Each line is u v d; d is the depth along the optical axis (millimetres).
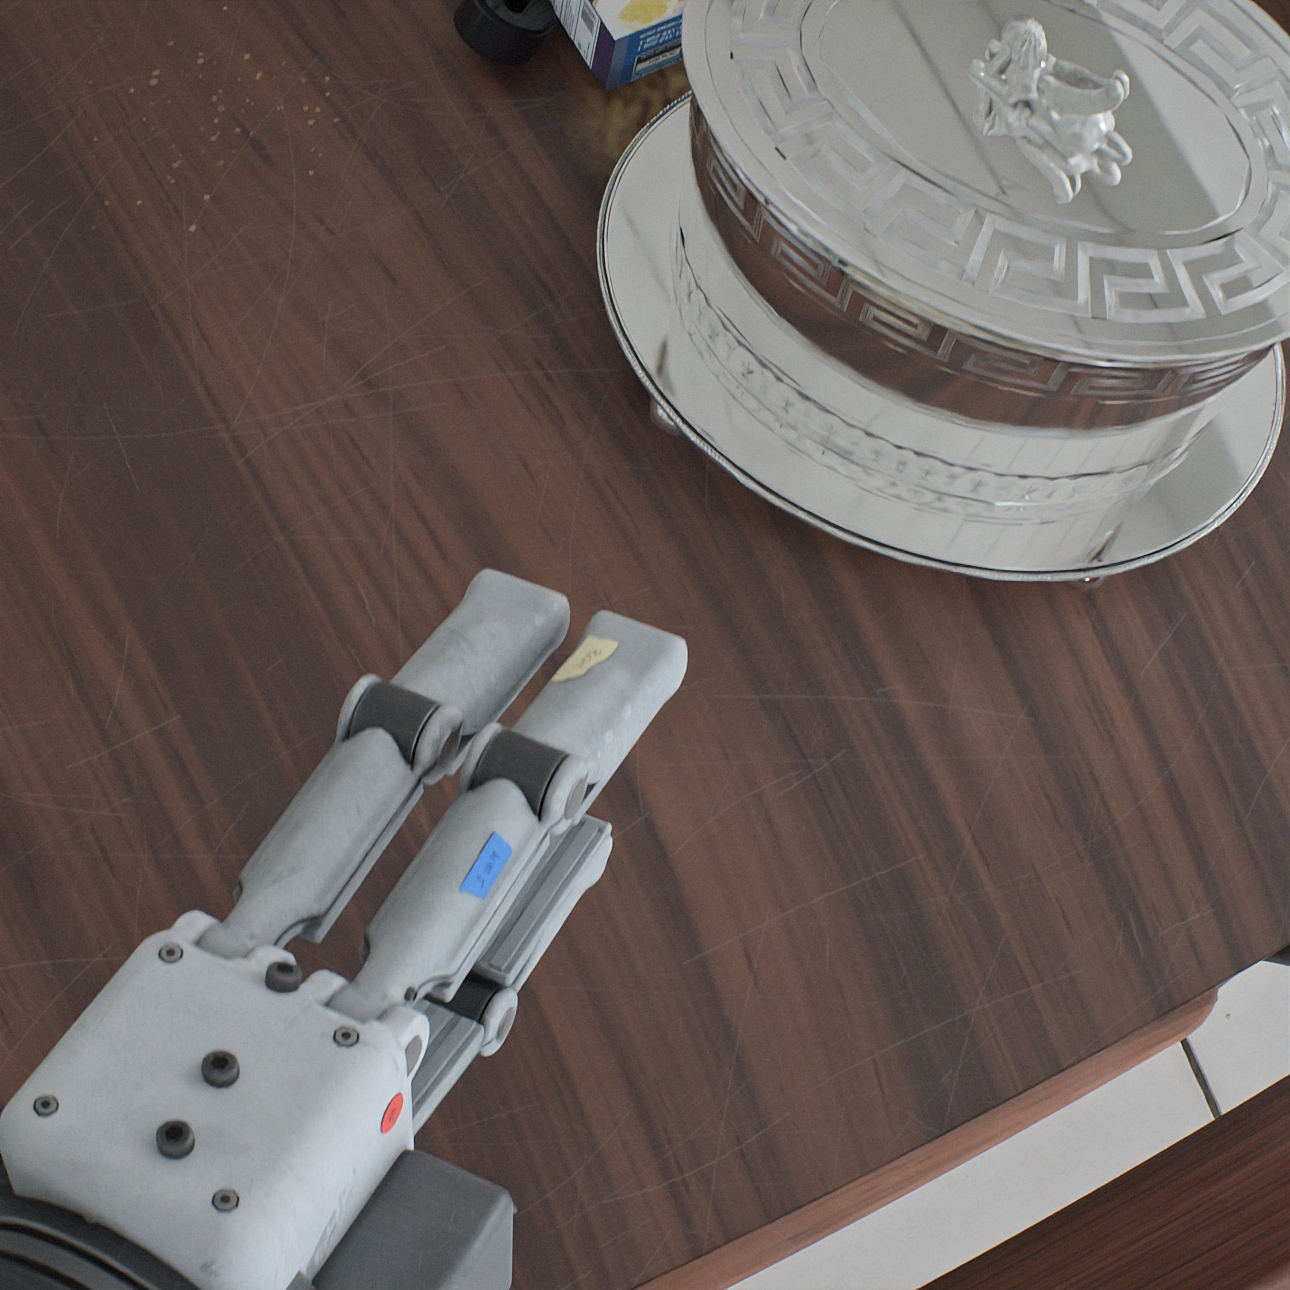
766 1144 679
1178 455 693
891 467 690
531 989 688
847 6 564
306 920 350
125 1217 297
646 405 733
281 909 346
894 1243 1396
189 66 758
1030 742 710
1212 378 586
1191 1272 637
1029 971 693
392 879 695
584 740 377
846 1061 686
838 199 550
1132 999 692
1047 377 579
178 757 702
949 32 563
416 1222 324
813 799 704
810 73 561
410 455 727
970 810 705
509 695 397
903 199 551
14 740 702
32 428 726
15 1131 303
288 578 716
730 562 721
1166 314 546
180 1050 315
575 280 742
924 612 719
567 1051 684
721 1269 954
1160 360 544
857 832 702
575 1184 675
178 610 713
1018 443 638
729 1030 687
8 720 703
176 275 739
